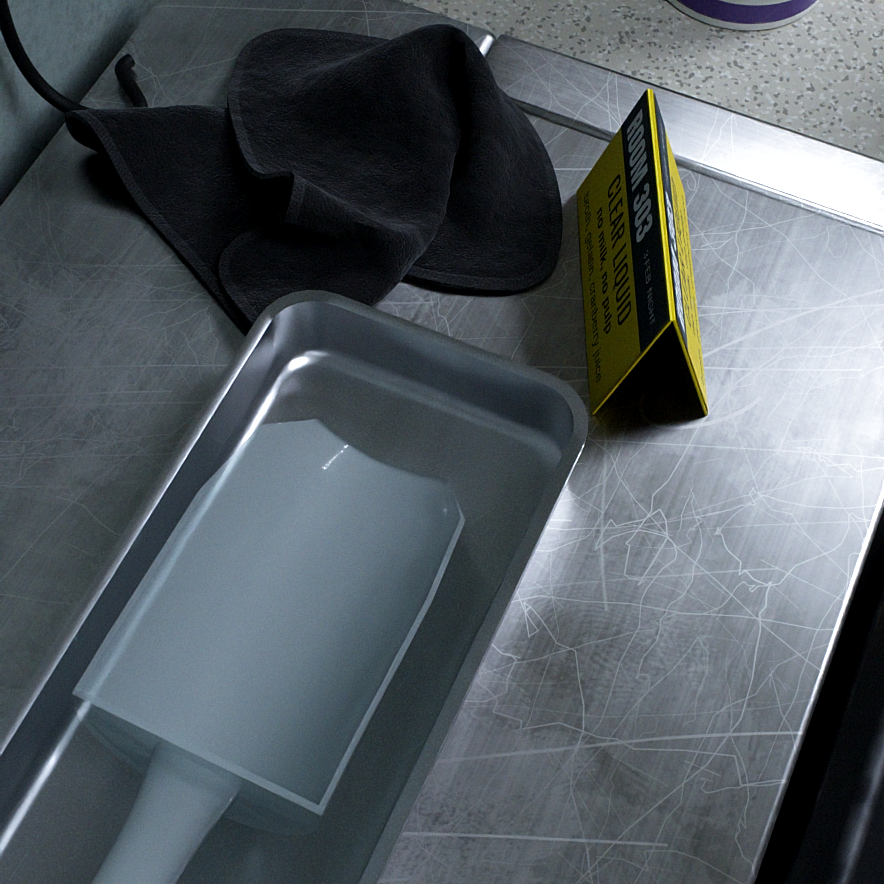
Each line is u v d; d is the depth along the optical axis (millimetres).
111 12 776
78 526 599
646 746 560
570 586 592
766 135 709
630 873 537
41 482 608
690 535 604
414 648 576
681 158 702
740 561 599
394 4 745
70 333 644
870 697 565
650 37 865
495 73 724
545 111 714
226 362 639
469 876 535
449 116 684
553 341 649
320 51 725
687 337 604
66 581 587
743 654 579
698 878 537
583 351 647
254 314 640
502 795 550
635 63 855
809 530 607
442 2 875
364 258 649
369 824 542
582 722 564
